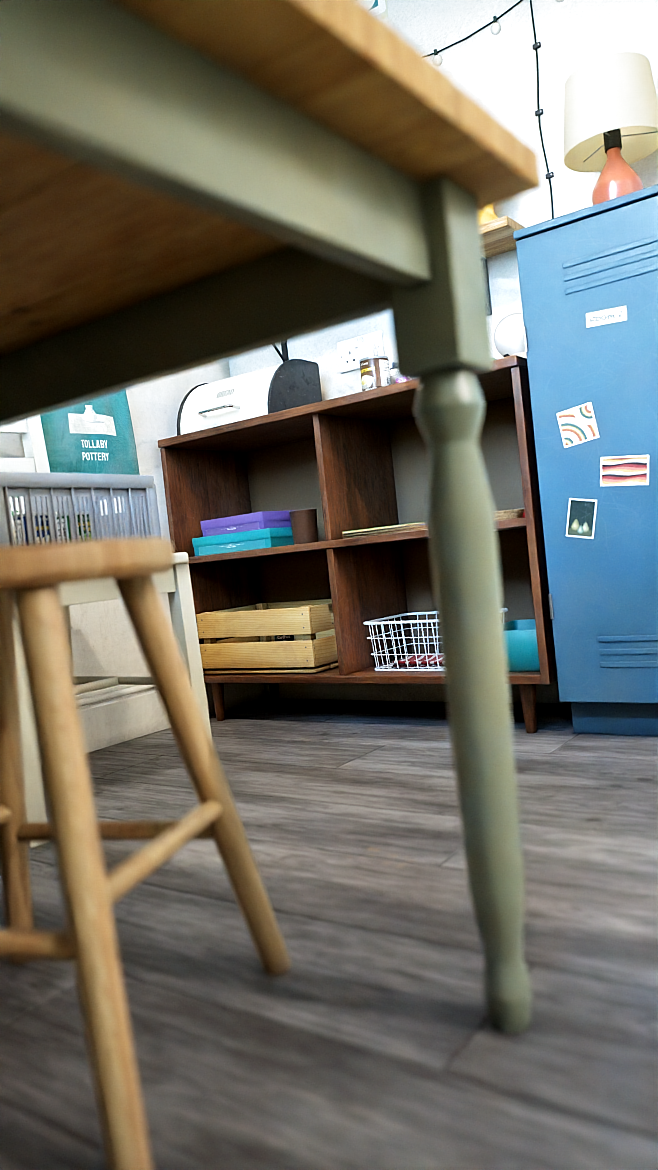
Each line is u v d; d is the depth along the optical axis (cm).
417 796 143.9
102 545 66.8
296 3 45.0
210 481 245.7
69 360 98.6
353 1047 72.6
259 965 89.3
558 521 169.5
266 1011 80.0
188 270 83.2
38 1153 63.3
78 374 97.9
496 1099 64.0
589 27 192.3
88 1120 66.5
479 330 70.8
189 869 120.2
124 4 43.6
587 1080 65.1
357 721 213.5
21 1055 76.8
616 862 106.7
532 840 117.5
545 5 197.5
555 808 130.1
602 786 138.7
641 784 137.6
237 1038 75.9
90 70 41.5
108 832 88.6
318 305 77.8
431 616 226.3
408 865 113.0
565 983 79.4
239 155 50.2
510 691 215.7
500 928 71.7
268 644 219.7
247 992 83.9
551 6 196.7
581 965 82.3
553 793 137.7
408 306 70.2
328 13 47.4
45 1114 67.9
